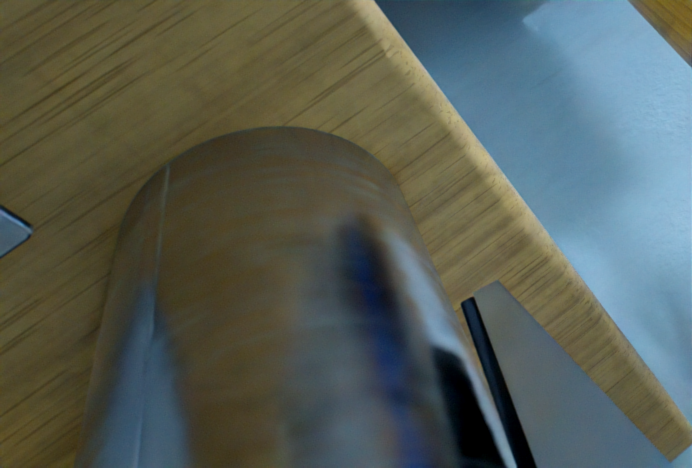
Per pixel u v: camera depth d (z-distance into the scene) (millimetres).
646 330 263
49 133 100
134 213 103
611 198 323
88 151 103
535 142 379
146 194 105
